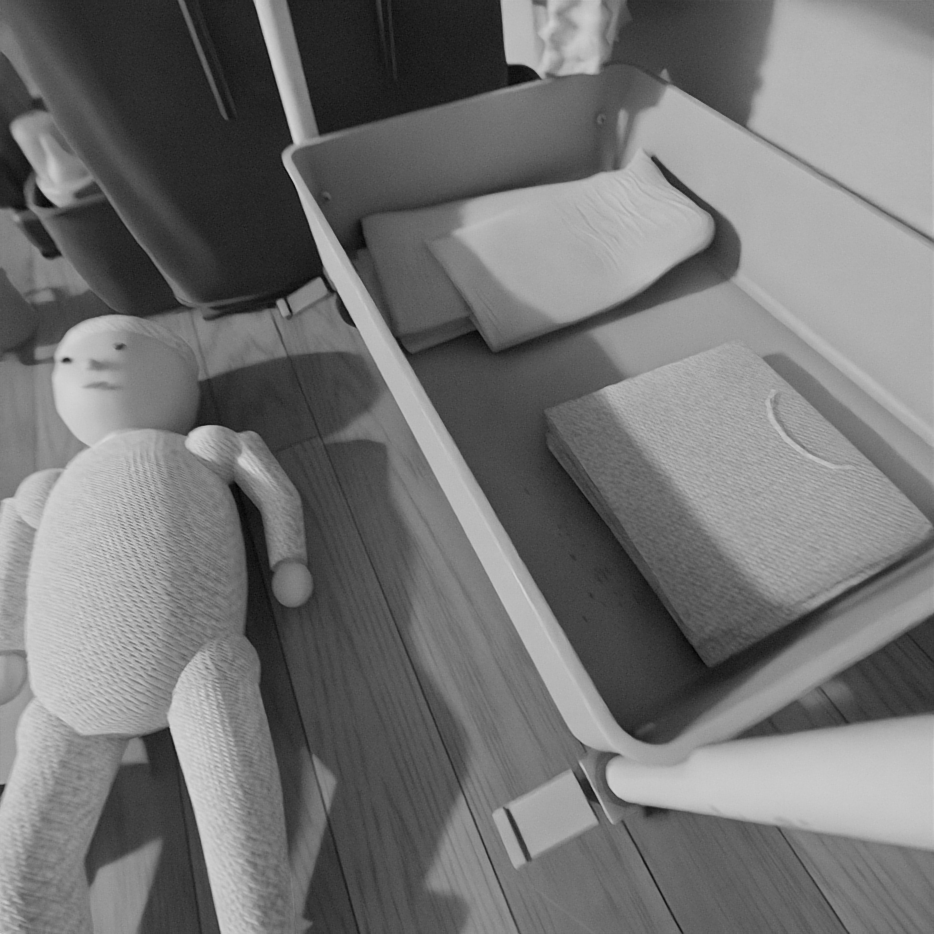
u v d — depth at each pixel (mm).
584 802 256
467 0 412
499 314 356
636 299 393
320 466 446
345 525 414
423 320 359
